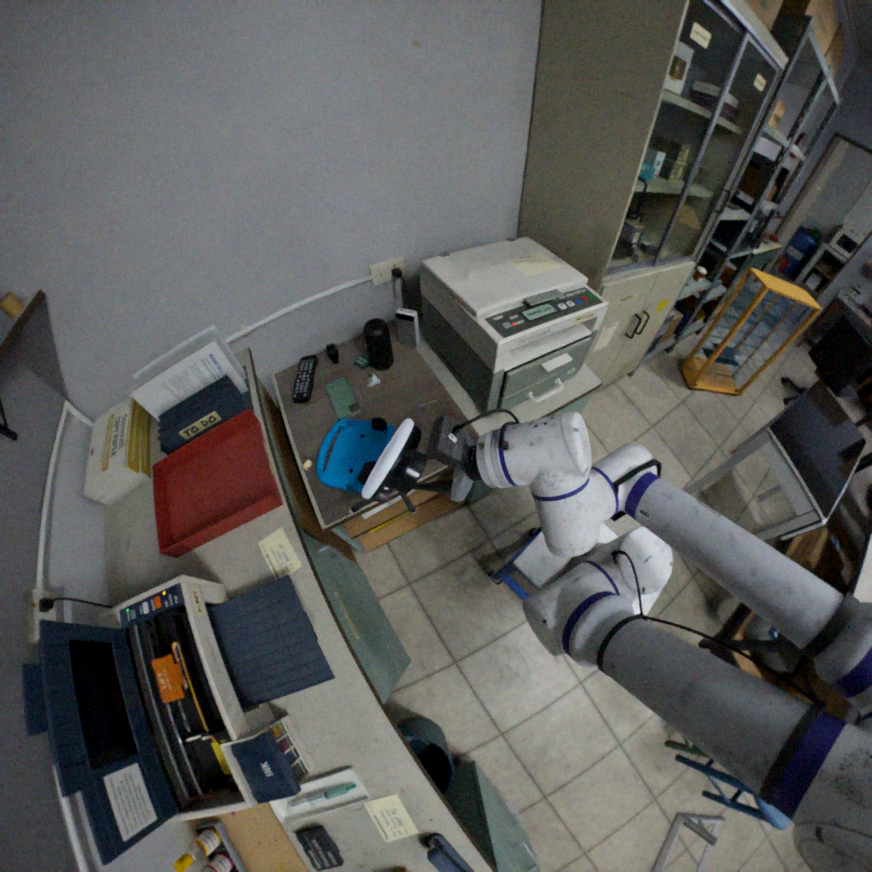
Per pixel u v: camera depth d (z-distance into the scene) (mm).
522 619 1217
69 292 455
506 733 962
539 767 865
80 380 624
